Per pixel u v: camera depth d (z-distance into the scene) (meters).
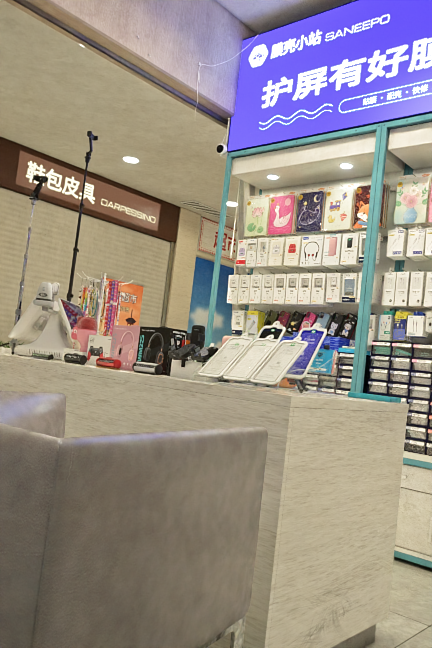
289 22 4.052
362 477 1.869
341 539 1.787
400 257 3.395
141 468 0.991
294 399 1.568
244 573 1.344
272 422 1.587
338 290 3.558
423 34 3.250
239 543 1.307
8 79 6.122
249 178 4.125
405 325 3.298
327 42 3.661
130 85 5.938
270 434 1.587
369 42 3.466
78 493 0.868
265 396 1.612
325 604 1.734
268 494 1.567
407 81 3.278
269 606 1.526
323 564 1.716
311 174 3.899
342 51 3.581
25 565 0.830
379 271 3.669
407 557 2.957
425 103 3.193
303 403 1.601
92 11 3.199
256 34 4.233
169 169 8.388
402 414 2.067
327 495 1.716
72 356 2.389
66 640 0.861
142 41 3.464
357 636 1.932
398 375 3.194
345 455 1.783
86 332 2.545
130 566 0.976
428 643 2.060
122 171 8.726
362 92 3.455
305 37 3.778
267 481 1.574
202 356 1.933
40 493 0.837
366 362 3.420
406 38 3.314
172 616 1.095
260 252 3.974
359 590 1.887
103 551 0.917
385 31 3.406
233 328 4.115
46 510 0.831
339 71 3.577
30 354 2.738
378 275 3.465
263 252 3.957
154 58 3.537
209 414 1.734
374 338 3.433
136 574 0.991
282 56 3.882
